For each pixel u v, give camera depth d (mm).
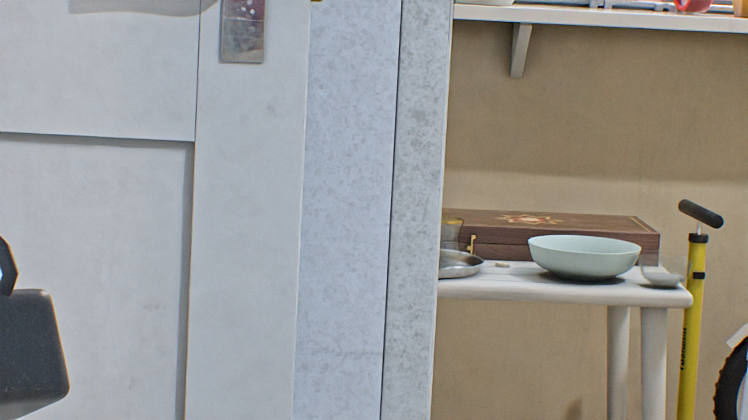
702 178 4135
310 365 2110
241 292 1942
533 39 4086
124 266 1954
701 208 3821
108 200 1945
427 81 2075
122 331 1963
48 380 403
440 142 2084
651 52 4096
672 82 4106
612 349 3900
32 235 1950
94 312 1960
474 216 3792
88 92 1917
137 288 1957
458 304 4158
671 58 4099
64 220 1948
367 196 2086
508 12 3910
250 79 1914
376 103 2073
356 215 2089
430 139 2084
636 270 3648
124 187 1943
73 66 1914
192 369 1953
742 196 4142
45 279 1956
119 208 1946
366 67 2068
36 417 1975
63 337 1964
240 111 1918
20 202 1946
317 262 2095
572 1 4130
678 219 4145
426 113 2080
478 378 4181
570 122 4111
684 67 4102
